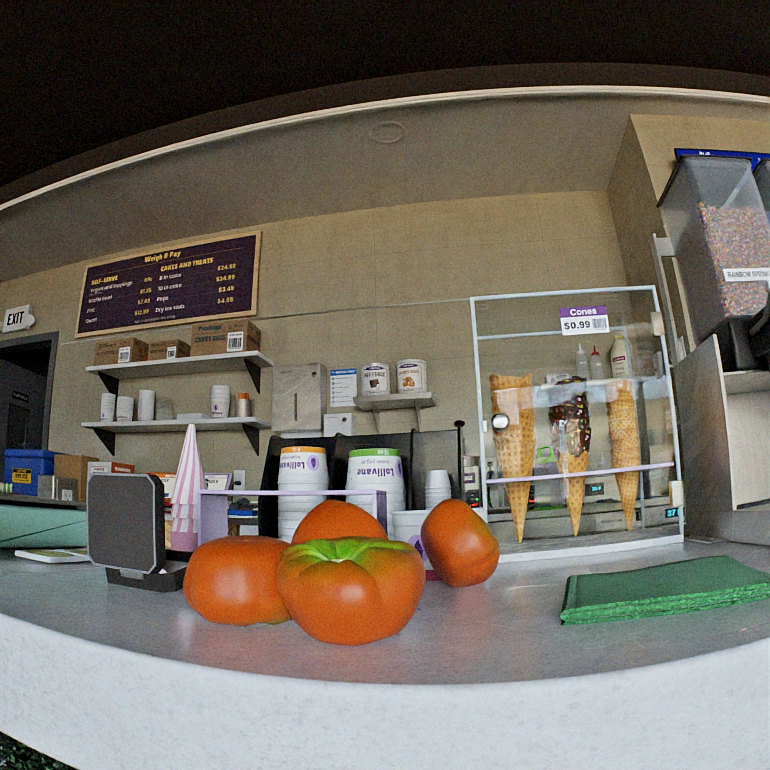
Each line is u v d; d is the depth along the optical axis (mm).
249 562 330
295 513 830
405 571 290
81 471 2762
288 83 2397
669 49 2025
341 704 213
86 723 229
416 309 3047
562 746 190
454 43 2160
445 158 2765
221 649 267
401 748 203
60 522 651
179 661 235
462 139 2598
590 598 325
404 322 3041
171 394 3212
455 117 2426
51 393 3410
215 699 223
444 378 2920
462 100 2292
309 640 300
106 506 451
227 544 346
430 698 208
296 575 291
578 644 252
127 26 1862
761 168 652
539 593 424
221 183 2897
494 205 3121
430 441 916
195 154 2603
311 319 3152
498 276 3006
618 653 223
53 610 301
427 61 2282
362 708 211
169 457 3110
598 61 2194
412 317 3040
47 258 3541
